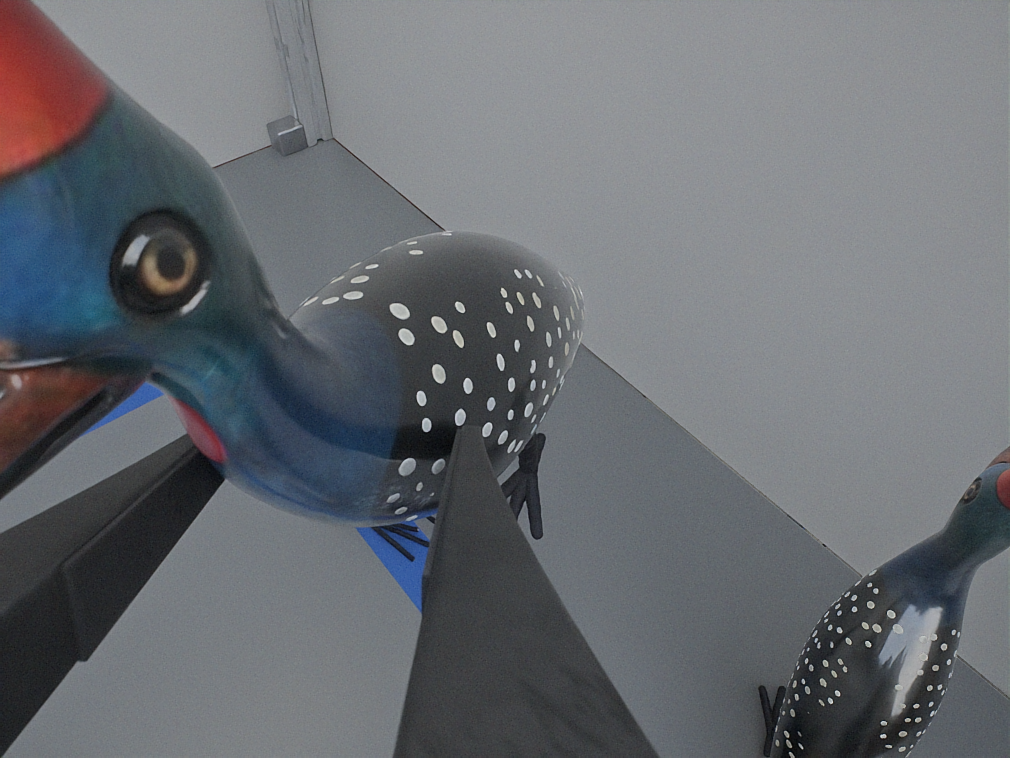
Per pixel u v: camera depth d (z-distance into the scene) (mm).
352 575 498
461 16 545
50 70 66
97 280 75
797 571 506
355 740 433
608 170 503
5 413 78
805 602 492
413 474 152
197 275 85
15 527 108
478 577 98
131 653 463
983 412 375
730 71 392
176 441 142
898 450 428
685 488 547
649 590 496
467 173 645
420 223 736
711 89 407
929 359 384
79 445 561
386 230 728
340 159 802
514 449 185
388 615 481
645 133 461
